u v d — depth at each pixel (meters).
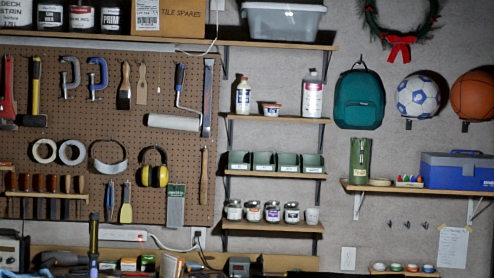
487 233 4.029
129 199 3.907
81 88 3.850
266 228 3.801
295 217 3.861
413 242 4.021
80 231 3.961
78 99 3.854
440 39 3.930
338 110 3.825
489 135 3.982
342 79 3.835
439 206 4.008
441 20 3.921
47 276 3.680
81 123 3.866
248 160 3.937
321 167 3.779
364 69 3.932
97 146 3.878
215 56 3.856
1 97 3.808
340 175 3.977
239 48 3.902
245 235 3.989
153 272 3.805
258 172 3.775
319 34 3.909
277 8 3.613
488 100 3.700
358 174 3.759
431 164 3.760
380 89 3.842
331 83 3.933
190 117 3.879
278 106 3.759
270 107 3.757
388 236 4.014
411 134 3.969
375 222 4.005
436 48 3.933
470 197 4.004
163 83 3.860
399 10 3.910
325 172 3.851
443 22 3.923
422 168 3.901
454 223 4.018
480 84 3.707
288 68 3.919
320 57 3.919
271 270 3.962
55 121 3.861
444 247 4.027
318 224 3.898
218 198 3.968
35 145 3.835
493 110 3.730
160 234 3.975
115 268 3.868
